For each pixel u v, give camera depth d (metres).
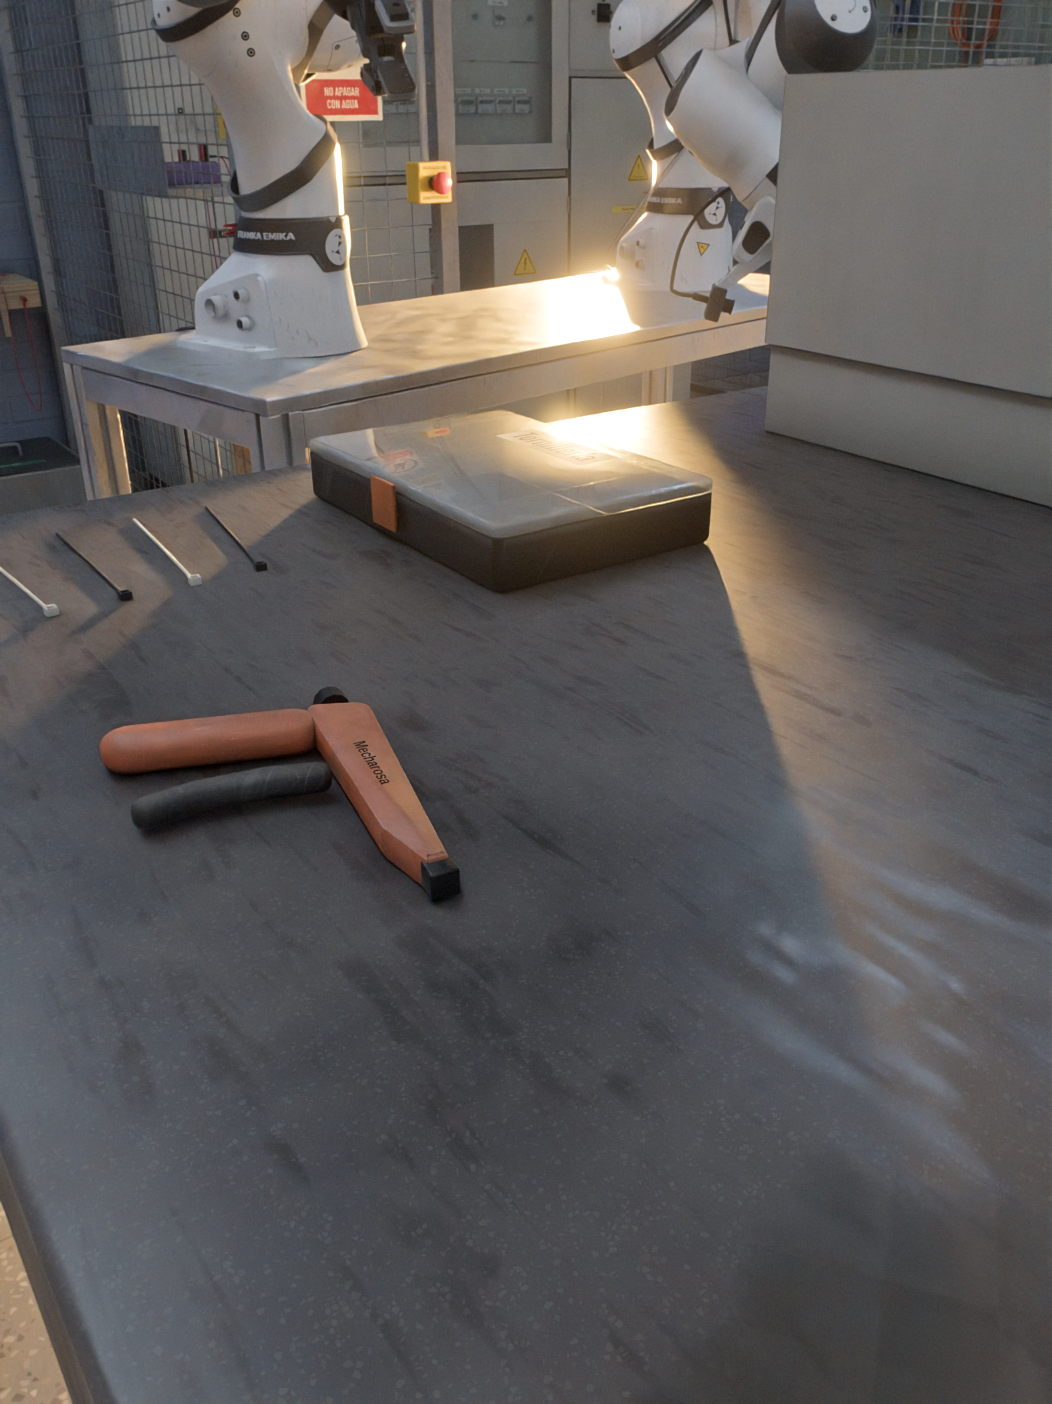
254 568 0.787
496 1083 0.369
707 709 0.598
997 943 0.429
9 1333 1.226
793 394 1.076
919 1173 0.336
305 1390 0.281
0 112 3.241
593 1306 0.300
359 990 0.408
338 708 0.564
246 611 0.721
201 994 0.407
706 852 0.483
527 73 3.784
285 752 0.550
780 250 1.037
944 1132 0.350
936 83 0.875
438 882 0.448
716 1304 0.300
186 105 3.198
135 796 0.526
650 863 0.476
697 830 0.498
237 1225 0.322
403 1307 0.300
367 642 0.677
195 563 0.799
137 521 0.876
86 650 0.670
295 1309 0.300
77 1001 0.404
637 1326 0.295
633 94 3.942
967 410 0.931
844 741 0.567
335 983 0.412
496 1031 0.390
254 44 1.166
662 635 0.683
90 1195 0.332
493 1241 0.317
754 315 1.621
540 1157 0.343
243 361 1.292
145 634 0.690
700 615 0.710
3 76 3.198
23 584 0.766
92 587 0.760
